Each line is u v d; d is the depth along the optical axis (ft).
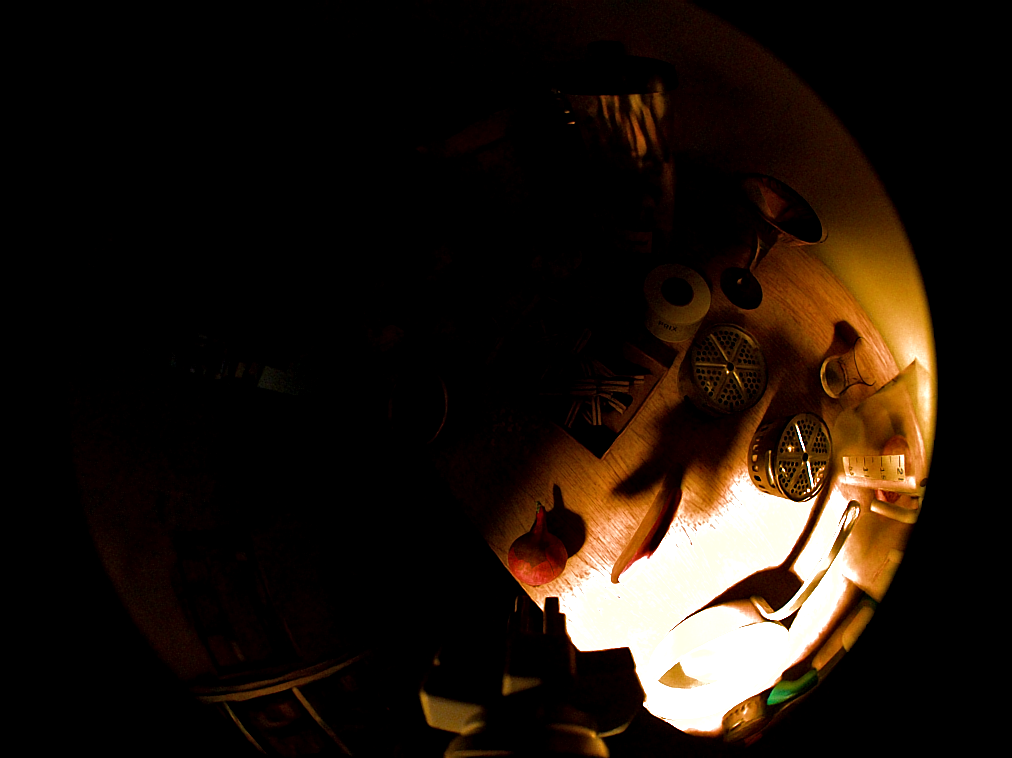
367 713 1.510
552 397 1.141
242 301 5.924
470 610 3.815
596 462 1.011
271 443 5.355
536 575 0.786
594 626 0.808
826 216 0.278
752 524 0.635
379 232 2.535
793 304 0.675
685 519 0.789
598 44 0.201
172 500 1.919
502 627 3.482
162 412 2.531
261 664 1.229
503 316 1.364
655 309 0.847
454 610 3.941
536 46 0.532
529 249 1.391
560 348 1.018
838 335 0.504
